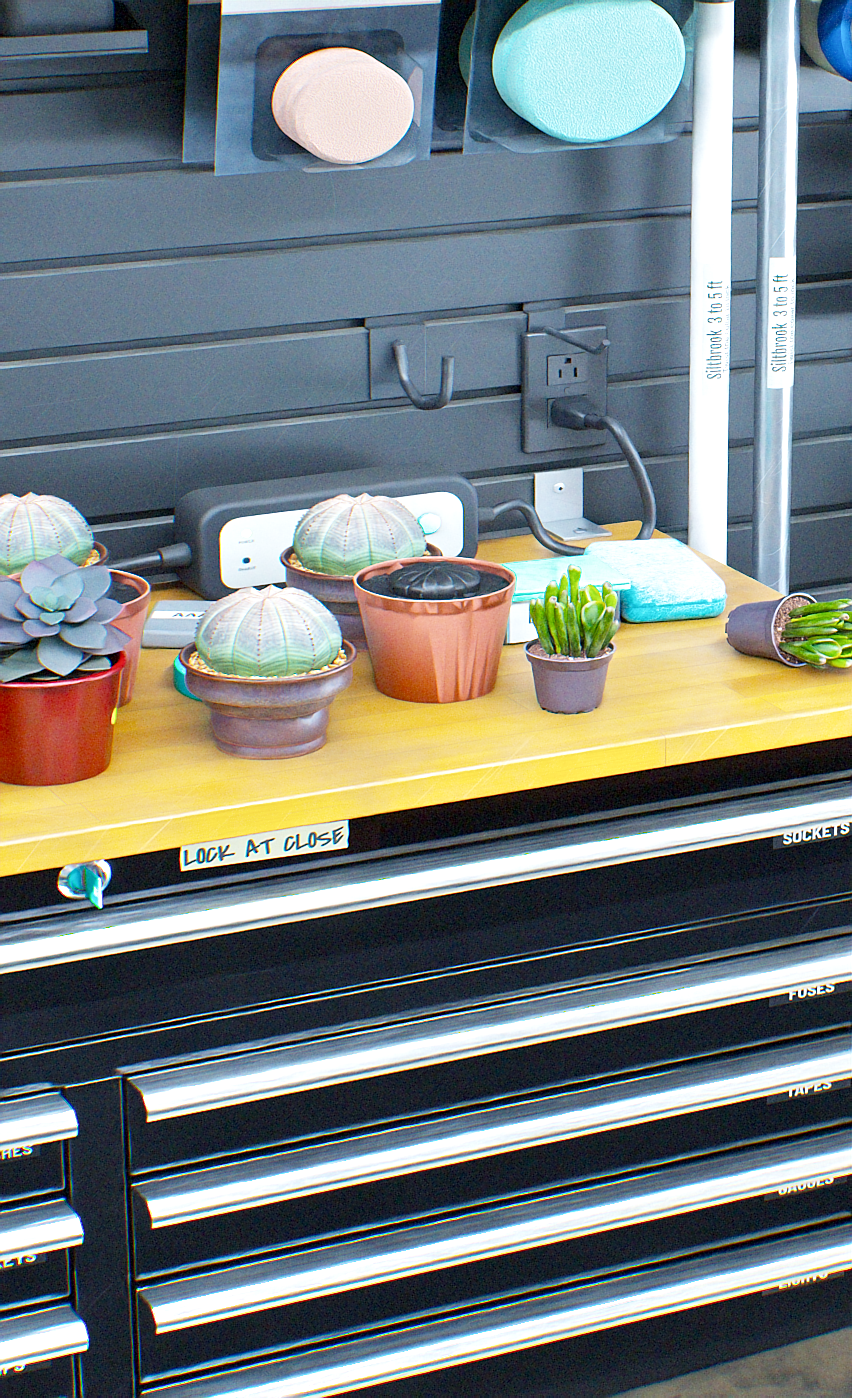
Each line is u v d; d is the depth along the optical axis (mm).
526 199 2759
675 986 2470
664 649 2557
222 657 2294
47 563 2299
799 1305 2643
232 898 2286
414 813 2351
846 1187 2629
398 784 2293
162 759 2320
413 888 2331
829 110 2863
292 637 2292
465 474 2826
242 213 2650
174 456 2686
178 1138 2343
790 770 2486
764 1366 2646
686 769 2444
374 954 2371
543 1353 2543
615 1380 2583
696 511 2823
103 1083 2303
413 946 2383
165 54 2583
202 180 2627
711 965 2507
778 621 2511
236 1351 2418
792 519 2976
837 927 2549
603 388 2837
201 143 2599
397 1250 2427
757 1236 2604
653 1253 2562
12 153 2552
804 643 2502
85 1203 2325
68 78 2569
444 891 2344
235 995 2330
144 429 2683
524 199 2758
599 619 2396
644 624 2612
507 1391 2539
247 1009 2342
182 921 2261
